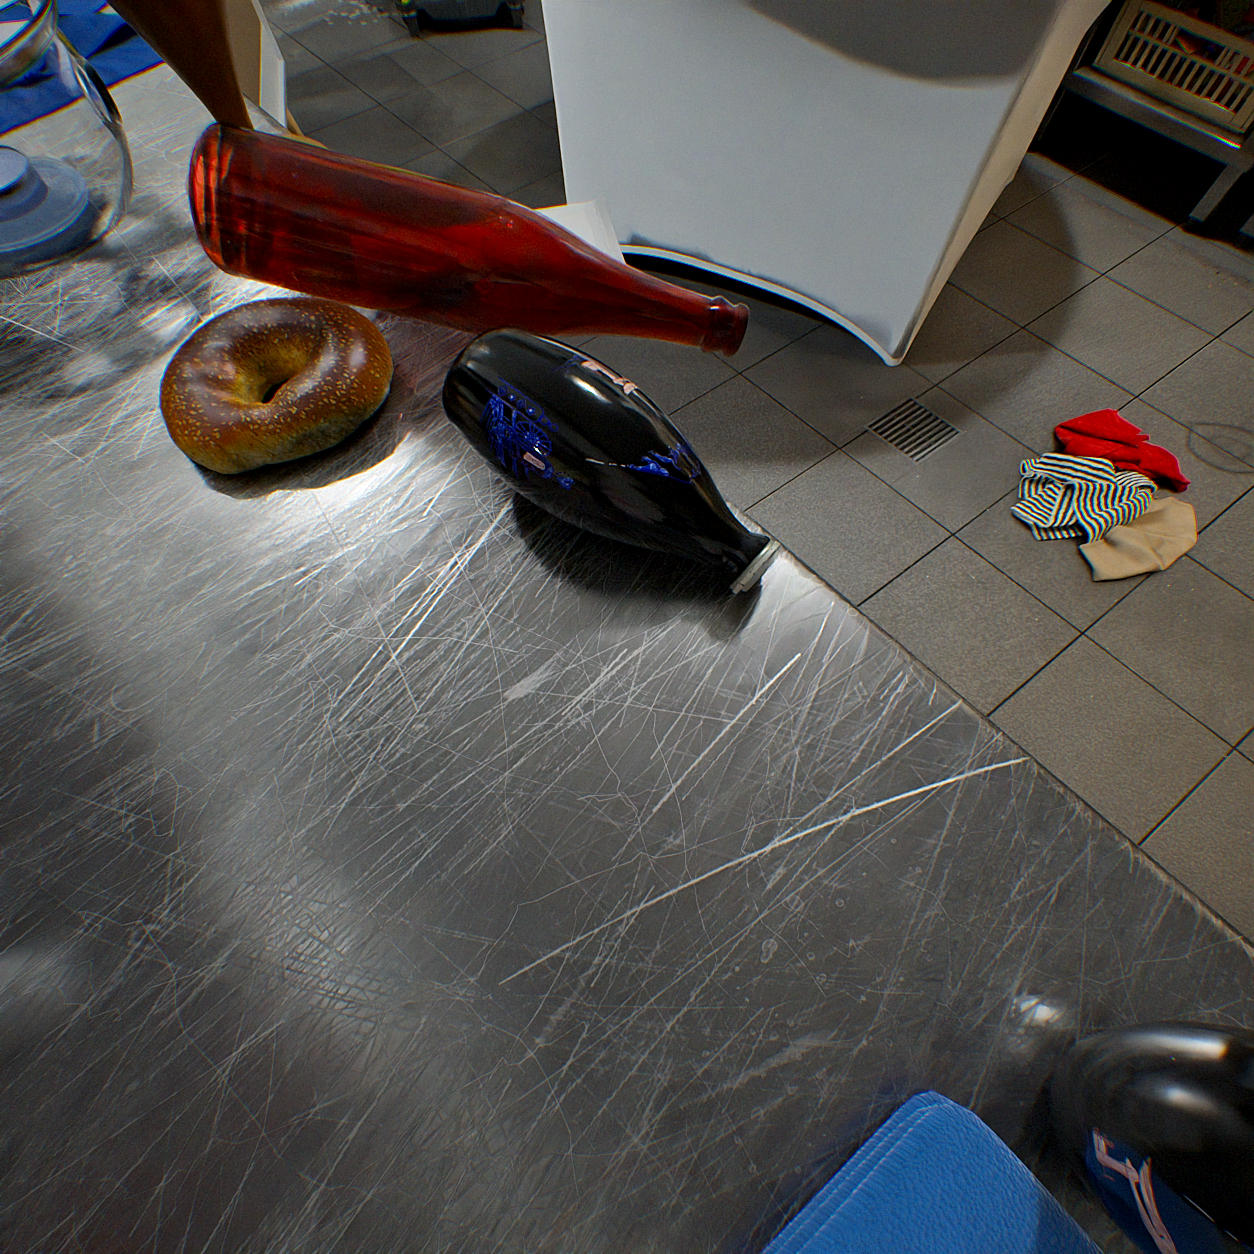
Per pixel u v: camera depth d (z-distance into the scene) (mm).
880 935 230
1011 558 1332
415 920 234
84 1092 214
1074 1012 220
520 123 1973
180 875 241
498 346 255
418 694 269
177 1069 217
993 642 1257
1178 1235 147
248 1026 221
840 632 278
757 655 274
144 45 475
